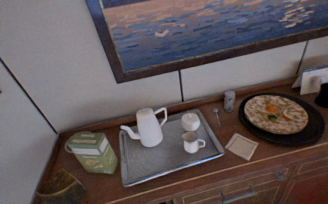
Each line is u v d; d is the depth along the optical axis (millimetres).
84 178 804
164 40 812
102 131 1016
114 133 990
